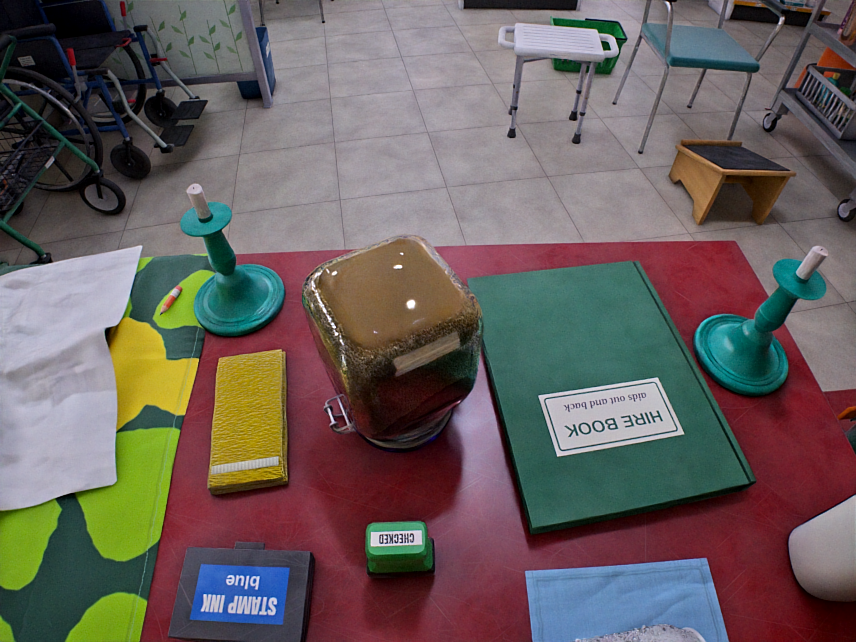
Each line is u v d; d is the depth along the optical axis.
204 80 2.418
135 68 2.249
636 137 2.348
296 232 1.903
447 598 0.362
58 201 2.061
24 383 0.465
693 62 1.921
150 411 0.460
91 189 1.890
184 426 0.452
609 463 0.408
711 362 0.486
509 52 2.960
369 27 3.227
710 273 0.577
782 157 2.277
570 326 0.500
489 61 2.872
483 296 0.526
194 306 0.531
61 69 1.731
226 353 0.504
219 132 2.383
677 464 0.406
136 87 2.411
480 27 3.223
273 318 0.532
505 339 0.490
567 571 0.373
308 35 3.154
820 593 0.340
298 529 0.394
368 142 2.302
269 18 3.386
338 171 2.155
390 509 0.406
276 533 0.392
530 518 0.381
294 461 0.432
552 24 2.683
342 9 3.467
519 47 1.976
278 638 0.328
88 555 0.374
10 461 0.415
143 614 0.348
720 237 1.893
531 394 0.451
